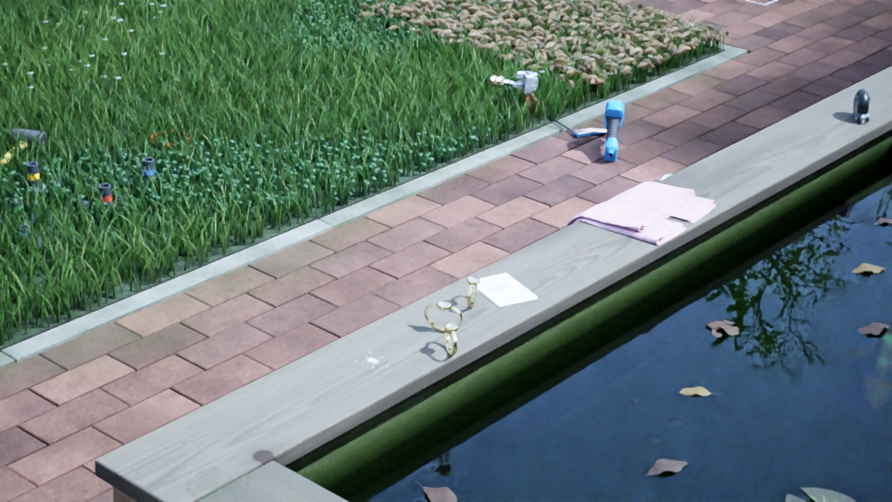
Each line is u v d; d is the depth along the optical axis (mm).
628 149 4793
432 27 5649
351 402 2338
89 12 5562
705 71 5506
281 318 3740
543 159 4691
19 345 3569
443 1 5846
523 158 4695
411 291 3894
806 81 5430
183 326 3682
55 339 3601
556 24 5649
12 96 4783
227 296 3825
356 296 3857
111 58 5151
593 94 5144
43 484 3095
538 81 5074
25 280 3848
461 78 5065
